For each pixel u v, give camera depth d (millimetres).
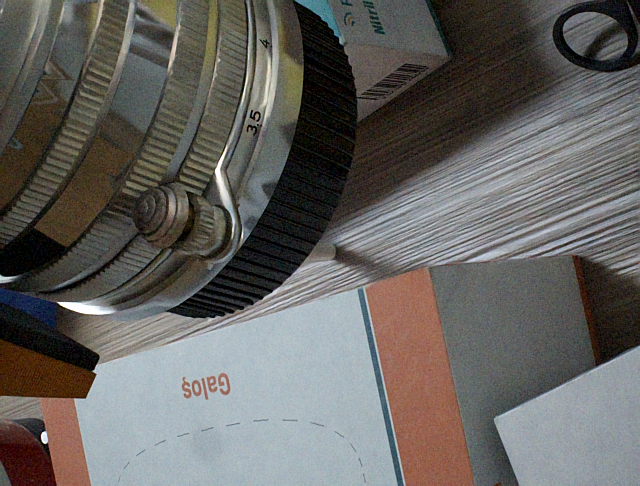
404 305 377
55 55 108
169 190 115
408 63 461
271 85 127
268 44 128
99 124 114
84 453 497
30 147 110
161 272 129
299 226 137
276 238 136
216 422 438
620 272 424
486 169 463
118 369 478
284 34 129
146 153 117
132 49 114
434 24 471
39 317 653
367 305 387
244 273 138
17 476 620
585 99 431
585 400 338
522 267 406
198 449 446
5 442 635
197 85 119
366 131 504
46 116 109
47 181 112
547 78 442
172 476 457
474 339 377
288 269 141
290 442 413
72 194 115
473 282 384
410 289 375
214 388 438
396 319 379
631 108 418
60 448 509
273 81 127
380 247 500
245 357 427
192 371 446
